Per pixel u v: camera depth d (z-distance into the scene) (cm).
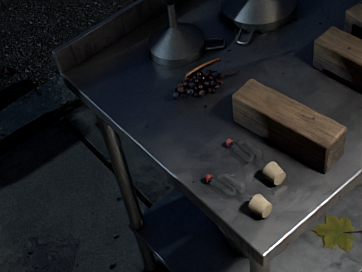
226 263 155.5
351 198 163.9
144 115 113.6
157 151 107.2
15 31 279.7
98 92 119.5
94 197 209.2
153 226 165.9
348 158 101.0
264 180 100.1
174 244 161.2
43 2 292.7
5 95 250.8
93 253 194.1
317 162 98.5
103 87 120.3
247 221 95.2
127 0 285.1
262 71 117.6
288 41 122.6
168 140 108.7
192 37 121.2
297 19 126.9
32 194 213.6
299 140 98.3
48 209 208.2
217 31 127.6
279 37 123.8
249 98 103.5
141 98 116.8
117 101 117.1
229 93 114.7
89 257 193.3
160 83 119.0
